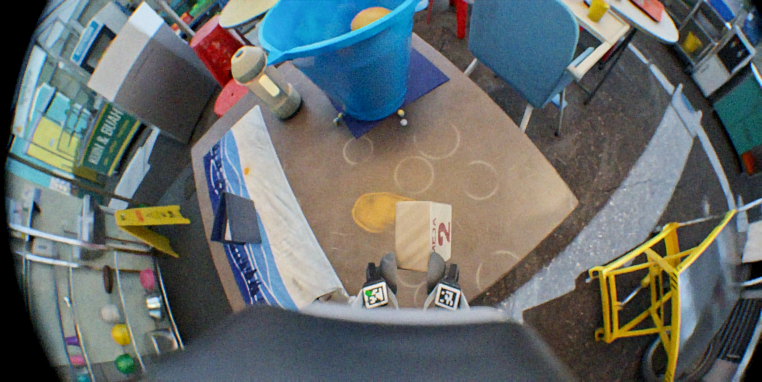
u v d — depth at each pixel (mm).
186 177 1475
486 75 1308
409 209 215
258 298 391
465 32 1438
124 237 1081
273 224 430
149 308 872
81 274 473
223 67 1135
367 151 444
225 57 1089
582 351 783
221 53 1046
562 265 953
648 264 586
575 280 916
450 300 159
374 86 328
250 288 398
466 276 358
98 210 751
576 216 1006
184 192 1436
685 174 884
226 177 484
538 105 629
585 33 1332
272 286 394
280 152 476
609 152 1058
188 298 1170
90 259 615
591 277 847
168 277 1247
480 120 430
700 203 788
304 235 415
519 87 653
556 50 431
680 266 339
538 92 592
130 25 625
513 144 408
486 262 359
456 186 402
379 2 335
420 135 438
